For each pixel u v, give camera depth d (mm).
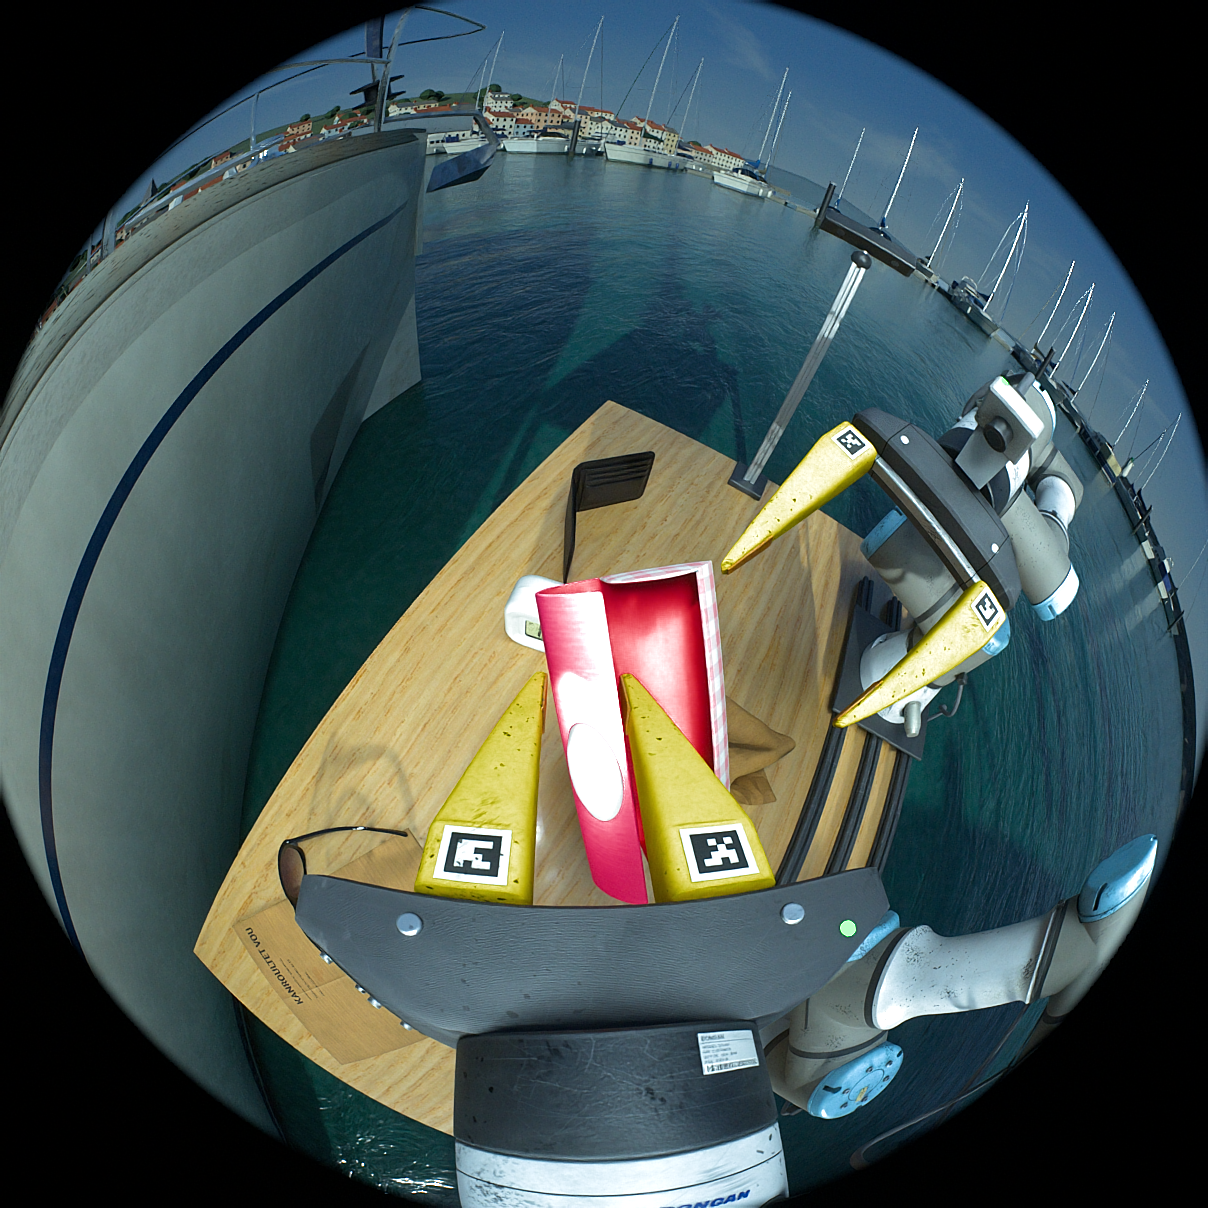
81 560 208
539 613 196
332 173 380
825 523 702
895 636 516
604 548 597
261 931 276
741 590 599
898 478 211
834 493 224
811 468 218
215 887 585
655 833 115
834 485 215
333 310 805
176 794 459
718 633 222
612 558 591
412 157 740
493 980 60
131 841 270
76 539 192
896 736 493
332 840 364
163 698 441
